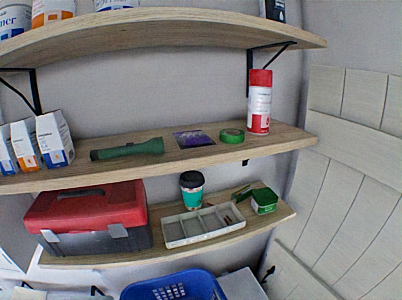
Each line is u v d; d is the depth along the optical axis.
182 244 0.462
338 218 0.424
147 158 0.345
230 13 0.254
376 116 0.291
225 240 0.481
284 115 0.686
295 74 0.629
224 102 0.584
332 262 0.433
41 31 0.168
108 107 0.474
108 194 0.432
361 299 0.290
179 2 0.414
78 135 0.470
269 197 0.569
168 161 0.331
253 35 0.337
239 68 0.553
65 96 0.415
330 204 0.453
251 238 0.961
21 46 0.162
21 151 0.258
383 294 0.222
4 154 0.241
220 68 0.535
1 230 0.261
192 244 0.471
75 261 0.367
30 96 0.369
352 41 0.375
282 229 0.676
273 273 0.755
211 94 0.559
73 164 0.320
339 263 0.406
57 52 0.275
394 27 0.220
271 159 0.752
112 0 0.235
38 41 0.174
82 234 0.359
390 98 0.246
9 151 0.249
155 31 0.292
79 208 0.368
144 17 0.220
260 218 0.556
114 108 0.481
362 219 0.345
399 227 0.234
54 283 0.661
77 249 0.375
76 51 0.320
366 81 0.294
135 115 0.510
